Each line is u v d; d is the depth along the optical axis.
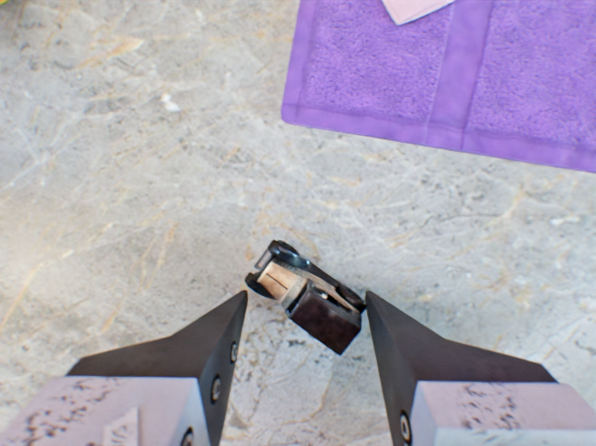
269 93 0.135
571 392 0.068
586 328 0.130
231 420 0.147
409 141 0.127
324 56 0.128
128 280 0.147
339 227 0.136
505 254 0.131
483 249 0.131
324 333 0.108
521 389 0.069
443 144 0.126
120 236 0.146
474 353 0.083
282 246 0.122
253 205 0.139
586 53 0.119
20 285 0.153
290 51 0.133
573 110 0.121
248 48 0.135
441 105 0.125
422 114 0.126
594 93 0.120
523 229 0.129
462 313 0.134
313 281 0.118
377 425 0.141
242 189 0.139
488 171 0.129
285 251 0.122
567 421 0.062
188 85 0.138
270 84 0.135
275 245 0.122
